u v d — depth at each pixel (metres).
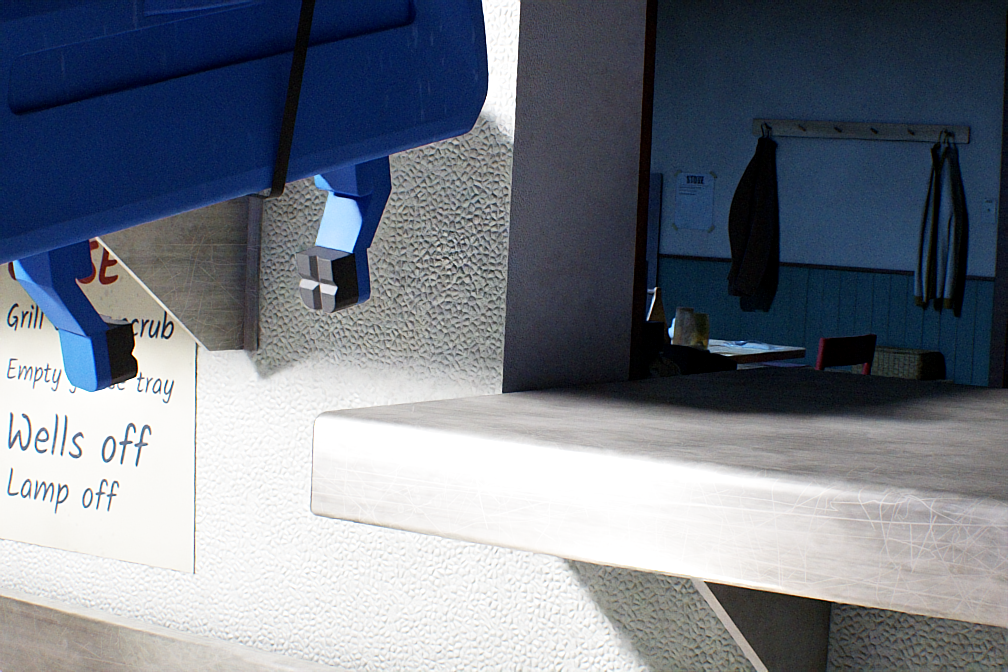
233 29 0.578
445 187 1.029
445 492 0.848
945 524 0.721
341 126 0.608
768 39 10.013
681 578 0.957
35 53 0.534
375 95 0.615
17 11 0.525
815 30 9.863
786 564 0.758
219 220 1.082
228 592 1.122
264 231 1.099
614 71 1.076
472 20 0.631
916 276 9.481
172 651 1.113
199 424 1.131
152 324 1.147
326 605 1.082
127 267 1.029
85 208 0.550
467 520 0.842
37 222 0.540
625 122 1.089
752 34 10.062
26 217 0.538
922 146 9.562
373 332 1.058
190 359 1.131
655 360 3.537
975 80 9.394
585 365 1.074
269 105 0.588
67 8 0.535
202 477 1.131
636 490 0.795
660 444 0.828
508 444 0.831
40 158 0.538
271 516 1.102
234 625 1.121
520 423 0.880
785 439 0.864
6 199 0.532
